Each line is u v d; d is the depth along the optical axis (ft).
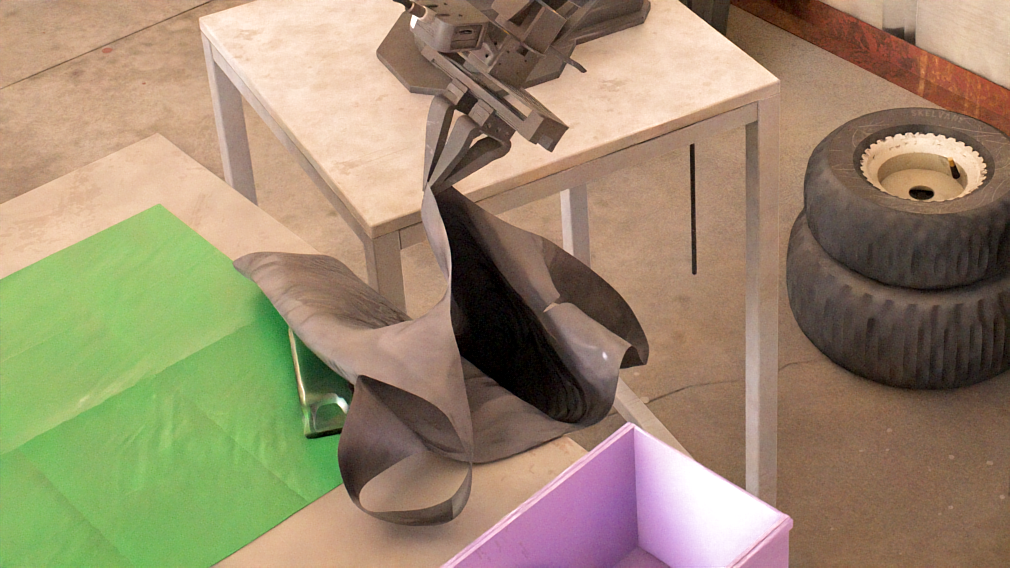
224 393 5.305
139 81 11.920
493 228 5.349
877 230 8.947
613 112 6.630
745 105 6.749
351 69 6.919
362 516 4.899
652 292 10.017
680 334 9.726
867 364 9.240
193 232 5.939
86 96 11.792
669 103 6.667
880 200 9.028
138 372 5.386
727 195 10.721
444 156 5.241
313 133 6.576
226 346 5.473
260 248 5.865
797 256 9.481
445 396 4.783
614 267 10.204
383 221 6.141
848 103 11.469
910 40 11.817
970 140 9.478
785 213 10.563
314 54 7.014
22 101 11.766
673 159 11.032
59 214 6.045
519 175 6.346
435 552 4.787
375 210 6.189
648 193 10.759
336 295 5.374
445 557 4.772
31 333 5.550
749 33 12.180
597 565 4.657
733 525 4.457
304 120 6.646
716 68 6.850
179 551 4.810
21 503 4.968
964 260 8.940
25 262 5.841
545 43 5.272
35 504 4.962
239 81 7.029
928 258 8.906
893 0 11.712
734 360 9.546
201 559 4.786
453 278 5.623
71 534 4.868
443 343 4.879
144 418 5.231
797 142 11.136
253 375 5.367
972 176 9.335
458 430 4.763
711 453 8.996
